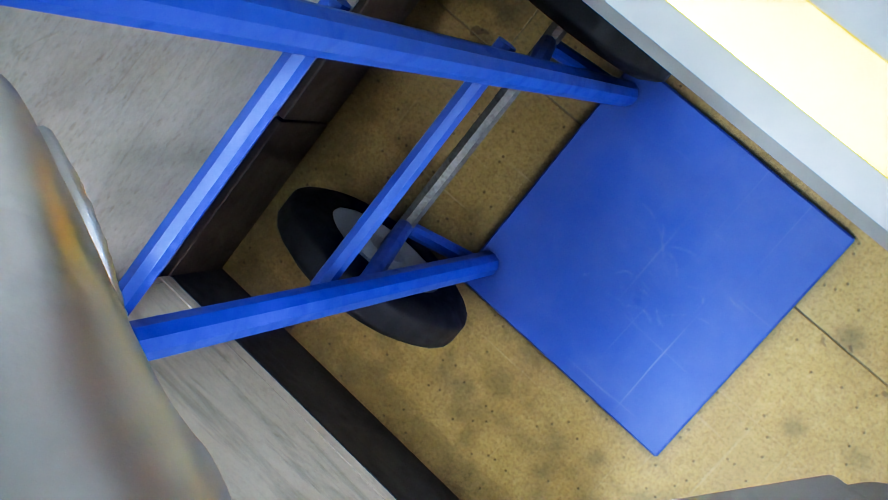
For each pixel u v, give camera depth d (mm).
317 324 1355
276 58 1163
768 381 1195
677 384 1219
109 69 969
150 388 71
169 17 494
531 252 1261
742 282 1192
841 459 1177
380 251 1089
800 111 338
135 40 968
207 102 1122
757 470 1204
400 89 1306
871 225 336
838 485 85
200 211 702
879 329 1158
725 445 1213
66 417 63
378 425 1325
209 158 693
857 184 335
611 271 1234
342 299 946
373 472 1238
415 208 1191
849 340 1168
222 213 1289
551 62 965
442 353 1308
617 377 1239
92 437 63
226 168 691
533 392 1276
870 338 1162
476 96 926
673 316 1216
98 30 923
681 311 1213
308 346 1361
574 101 1243
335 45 624
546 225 1254
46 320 68
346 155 1331
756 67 341
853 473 1174
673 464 1231
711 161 1194
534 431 1278
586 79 1040
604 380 1243
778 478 1198
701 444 1221
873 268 1157
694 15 346
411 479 1277
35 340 67
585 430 1260
